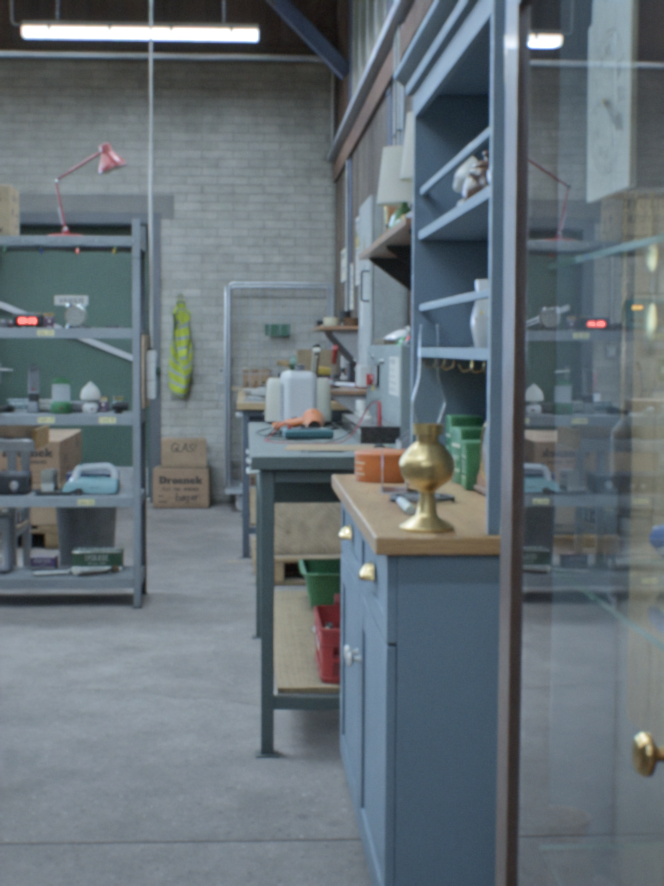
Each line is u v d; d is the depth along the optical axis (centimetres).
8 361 1124.8
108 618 638.2
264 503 418.7
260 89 1097.4
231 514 1038.8
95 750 428.8
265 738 423.3
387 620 268.2
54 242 650.0
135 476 658.8
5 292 1121.1
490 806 271.4
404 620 268.1
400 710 269.2
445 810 271.0
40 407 684.6
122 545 873.5
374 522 286.7
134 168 1095.7
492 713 270.3
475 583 268.4
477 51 327.9
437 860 271.5
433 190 386.1
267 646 421.5
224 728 454.8
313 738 443.7
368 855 306.2
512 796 176.5
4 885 320.0
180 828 359.5
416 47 344.5
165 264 1101.9
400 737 269.5
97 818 366.7
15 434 725.3
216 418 1112.0
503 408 179.5
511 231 174.1
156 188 1097.7
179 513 1043.3
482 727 270.3
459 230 354.3
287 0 942.6
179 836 353.6
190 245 1102.1
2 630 609.5
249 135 1099.2
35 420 654.7
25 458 757.8
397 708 269.1
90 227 1121.7
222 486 1115.7
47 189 1092.8
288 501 455.6
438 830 271.1
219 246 1103.4
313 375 546.3
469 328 389.2
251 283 1041.2
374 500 328.1
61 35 938.2
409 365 467.8
